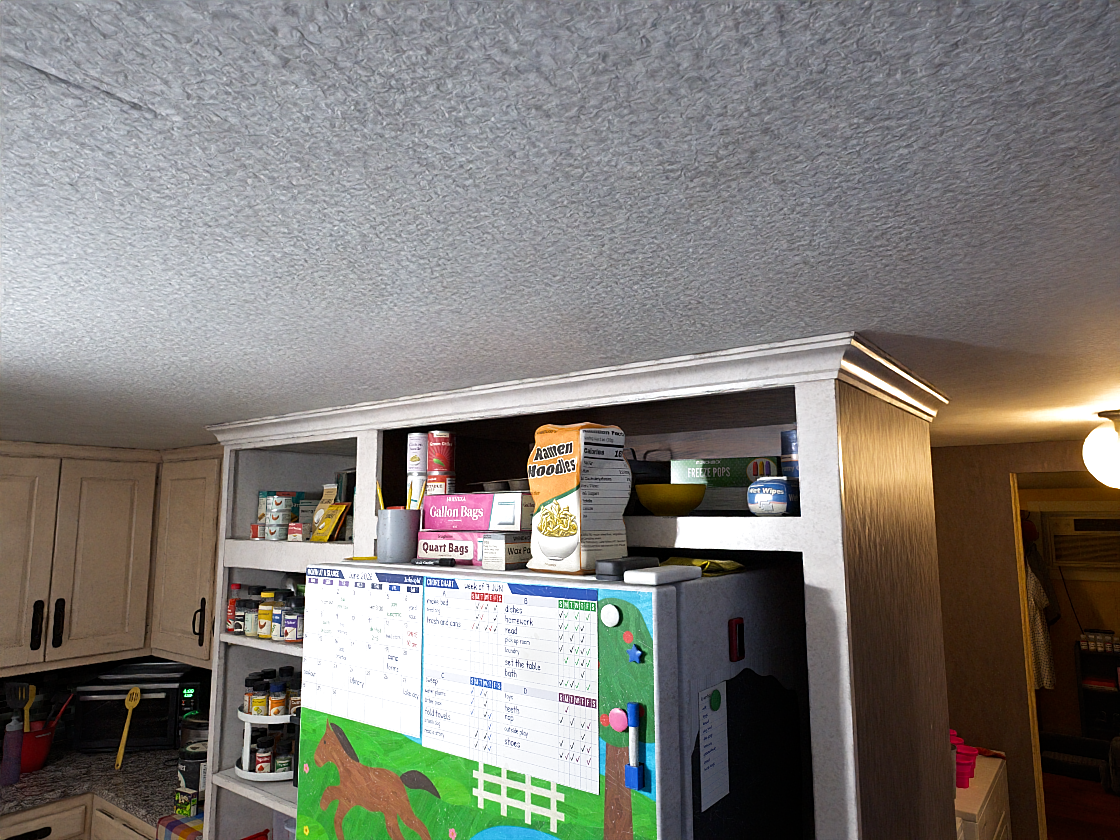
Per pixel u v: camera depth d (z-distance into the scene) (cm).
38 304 96.8
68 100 49.0
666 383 134.0
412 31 42.1
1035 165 58.7
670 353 128.0
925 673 151.8
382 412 181.0
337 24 41.5
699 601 112.6
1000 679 293.4
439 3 39.8
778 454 184.8
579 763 107.1
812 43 43.3
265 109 50.2
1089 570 598.1
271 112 50.6
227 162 57.8
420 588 131.0
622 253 78.4
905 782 132.2
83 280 86.9
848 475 119.1
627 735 103.0
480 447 216.5
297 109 50.2
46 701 306.7
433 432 174.4
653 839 99.0
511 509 140.1
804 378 119.5
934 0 39.7
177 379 151.4
